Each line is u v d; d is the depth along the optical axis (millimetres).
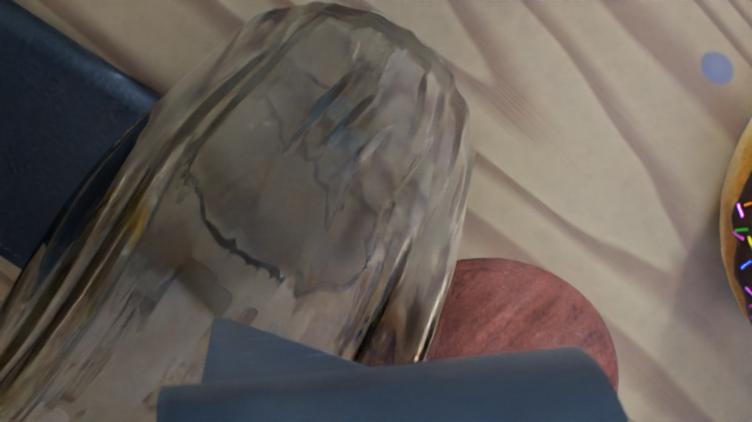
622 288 289
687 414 301
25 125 283
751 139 249
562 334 284
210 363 86
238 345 94
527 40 268
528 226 286
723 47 261
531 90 272
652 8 260
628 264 286
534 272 286
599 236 284
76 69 275
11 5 275
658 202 279
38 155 285
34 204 291
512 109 275
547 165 279
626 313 291
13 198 291
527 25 266
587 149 276
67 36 279
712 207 277
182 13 277
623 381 299
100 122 279
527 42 268
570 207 282
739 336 289
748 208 246
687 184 276
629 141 274
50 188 289
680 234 281
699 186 275
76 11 281
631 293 289
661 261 284
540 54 269
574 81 270
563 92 271
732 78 264
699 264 283
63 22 282
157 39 281
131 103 277
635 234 283
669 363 295
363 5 270
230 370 82
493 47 270
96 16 280
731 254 258
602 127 273
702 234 280
